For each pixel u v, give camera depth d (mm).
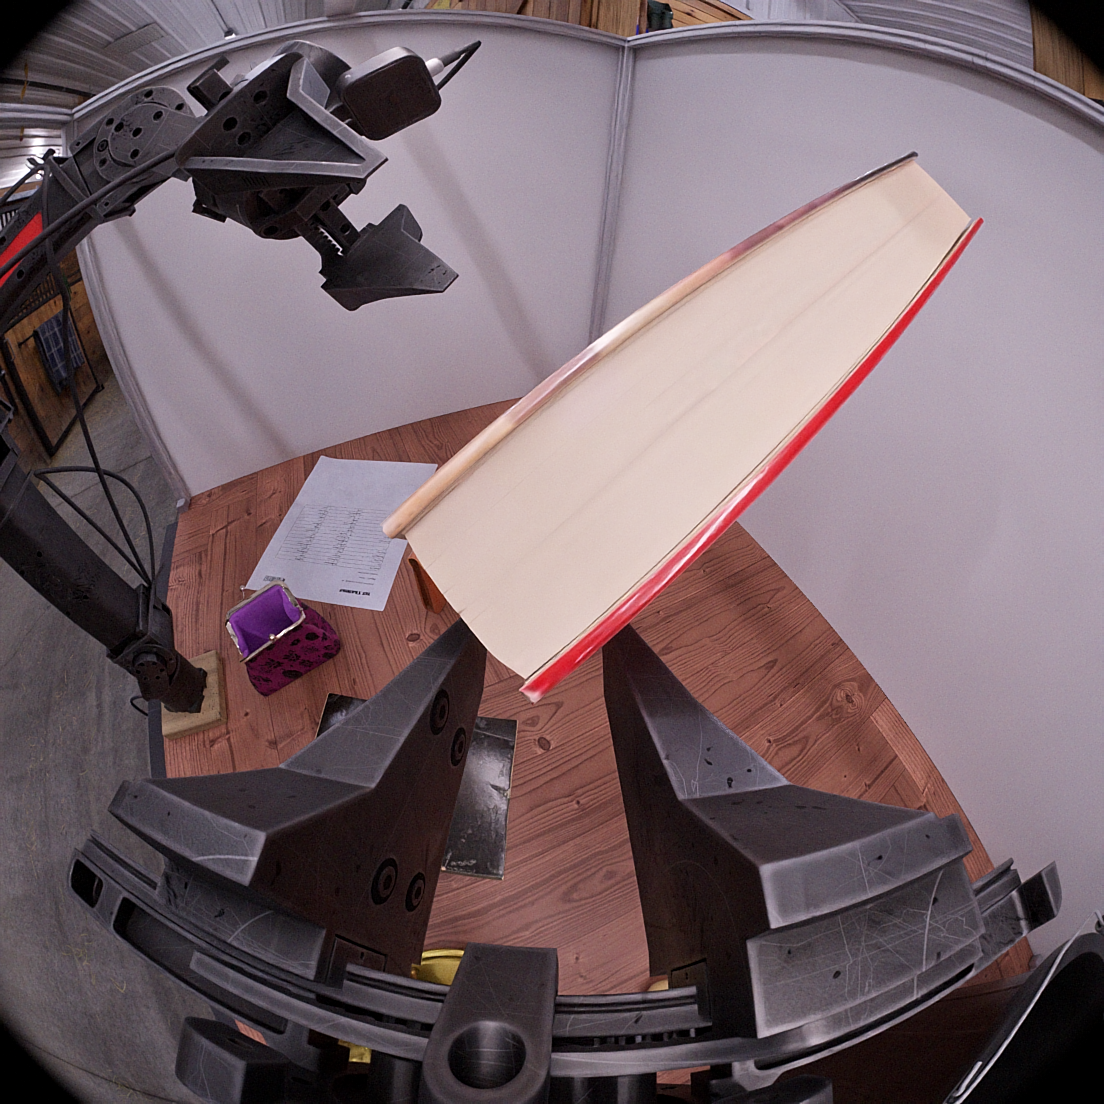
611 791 378
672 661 477
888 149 204
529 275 649
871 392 367
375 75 112
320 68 108
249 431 599
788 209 350
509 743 402
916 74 114
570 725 422
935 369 287
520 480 71
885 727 413
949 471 309
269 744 371
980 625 304
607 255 661
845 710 432
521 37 315
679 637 498
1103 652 155
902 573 394
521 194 532
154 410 471
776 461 65
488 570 71
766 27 186
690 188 452
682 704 66
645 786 63
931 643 369
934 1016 80
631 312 684
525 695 64
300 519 585
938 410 300
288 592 410
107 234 250
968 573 311
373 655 457
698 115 365
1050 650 219
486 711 427
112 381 2666
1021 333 186
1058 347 154
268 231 138
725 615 521
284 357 551
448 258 568
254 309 472
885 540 407
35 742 698
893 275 72
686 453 71
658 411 72
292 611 406
